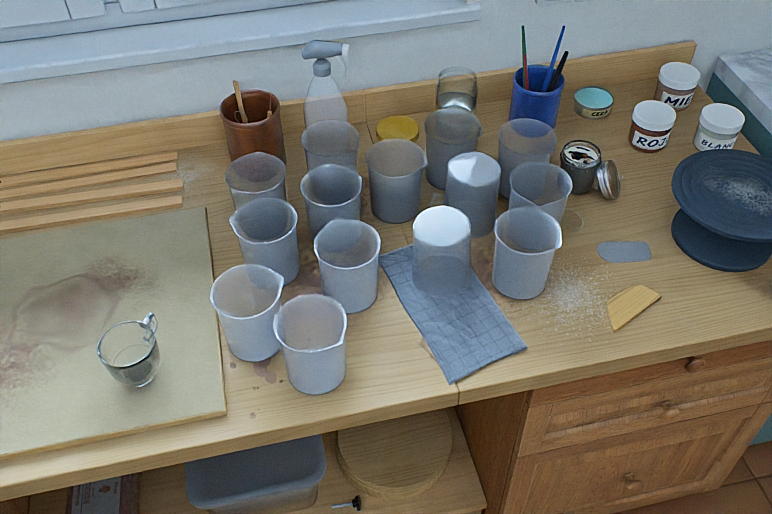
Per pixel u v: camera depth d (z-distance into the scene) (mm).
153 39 1384
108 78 1398
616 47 1611
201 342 1172
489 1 1461
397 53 1499
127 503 1642
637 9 1552
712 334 1185
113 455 1058
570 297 1240
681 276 1267
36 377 1133
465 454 1831
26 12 1330
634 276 1269
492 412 1555
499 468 1579
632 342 1177
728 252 1278
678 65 1559
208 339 1176
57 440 1061
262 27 1407
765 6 1622
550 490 1591
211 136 1508
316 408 1104
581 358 1158
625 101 1601
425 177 1446
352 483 1774
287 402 1112
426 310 1222
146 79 1417
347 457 1764
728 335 1184
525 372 1142
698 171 1284
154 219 1359
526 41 1548
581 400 1330
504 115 1574
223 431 1081
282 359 1164
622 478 1631
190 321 1200
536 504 1637
